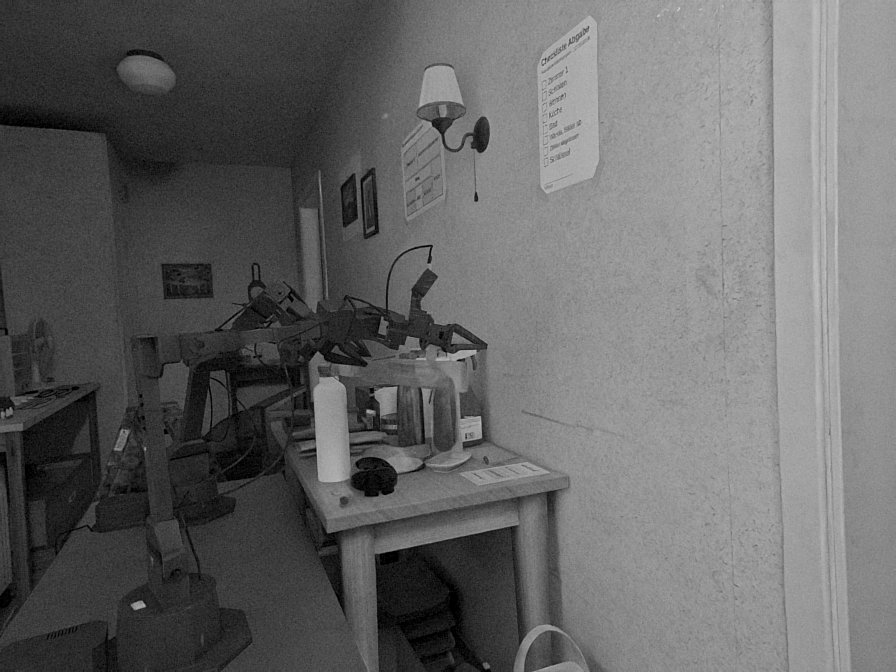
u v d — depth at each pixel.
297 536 1.226
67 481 2.930
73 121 3.645
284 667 0.776
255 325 1.088
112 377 3.612
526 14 1.309
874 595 0.739
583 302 1.174
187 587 0.801
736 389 0.845
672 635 1.004
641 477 1.047
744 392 0.833
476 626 1.804
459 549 1.895
